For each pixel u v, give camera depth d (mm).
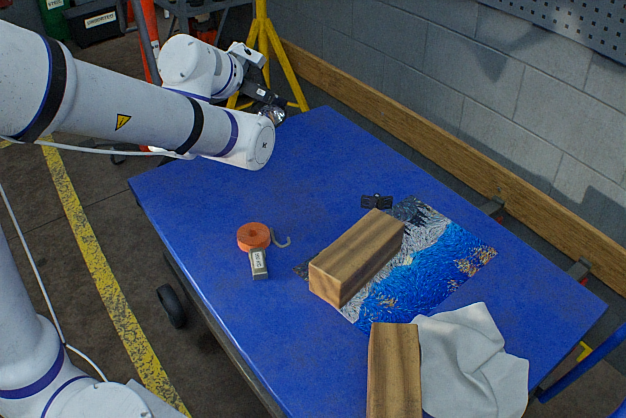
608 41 1103
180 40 890
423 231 1251
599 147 1269
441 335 966
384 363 856
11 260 610
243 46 1021
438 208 1320
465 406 872
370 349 900
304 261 1172
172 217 1289
